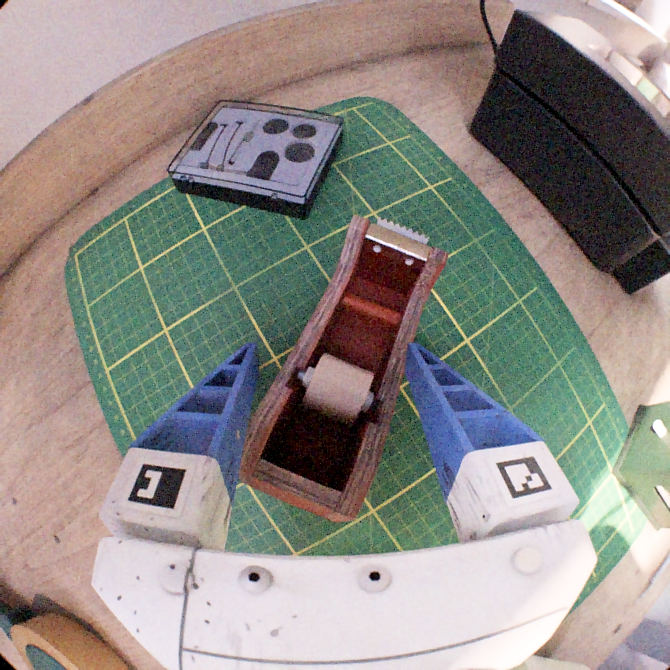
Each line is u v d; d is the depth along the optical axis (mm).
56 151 163
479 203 229
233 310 199
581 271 223
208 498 65
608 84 115
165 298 199
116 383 183
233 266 206
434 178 232
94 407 180
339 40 235
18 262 203
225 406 94
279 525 168
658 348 211
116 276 201
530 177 225
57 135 153
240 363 127
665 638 396
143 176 226
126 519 54
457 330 202
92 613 135
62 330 191
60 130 152
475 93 273
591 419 191
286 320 199
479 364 198
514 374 197
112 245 207
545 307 210
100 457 172
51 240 209
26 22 61
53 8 69
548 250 225
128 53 150
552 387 196
